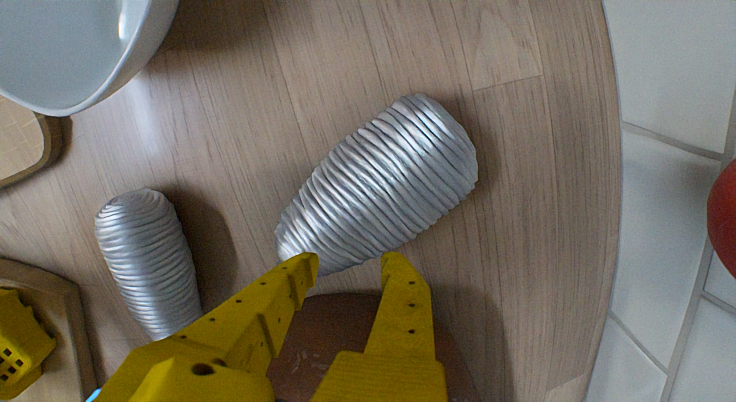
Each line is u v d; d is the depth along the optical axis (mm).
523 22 156
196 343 68
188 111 157
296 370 150
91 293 185
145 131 157
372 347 70
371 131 138
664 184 144
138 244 133
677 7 106
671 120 128
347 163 137
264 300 87
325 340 160
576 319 223
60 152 153
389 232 138
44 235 168
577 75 166
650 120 145
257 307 84
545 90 168
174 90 153
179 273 151
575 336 230
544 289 209
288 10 147
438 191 134
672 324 147
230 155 166
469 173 137
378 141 134
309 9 148
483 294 204
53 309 167
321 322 171
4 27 97
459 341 215
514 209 187
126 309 190
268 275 99
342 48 155
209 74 153
